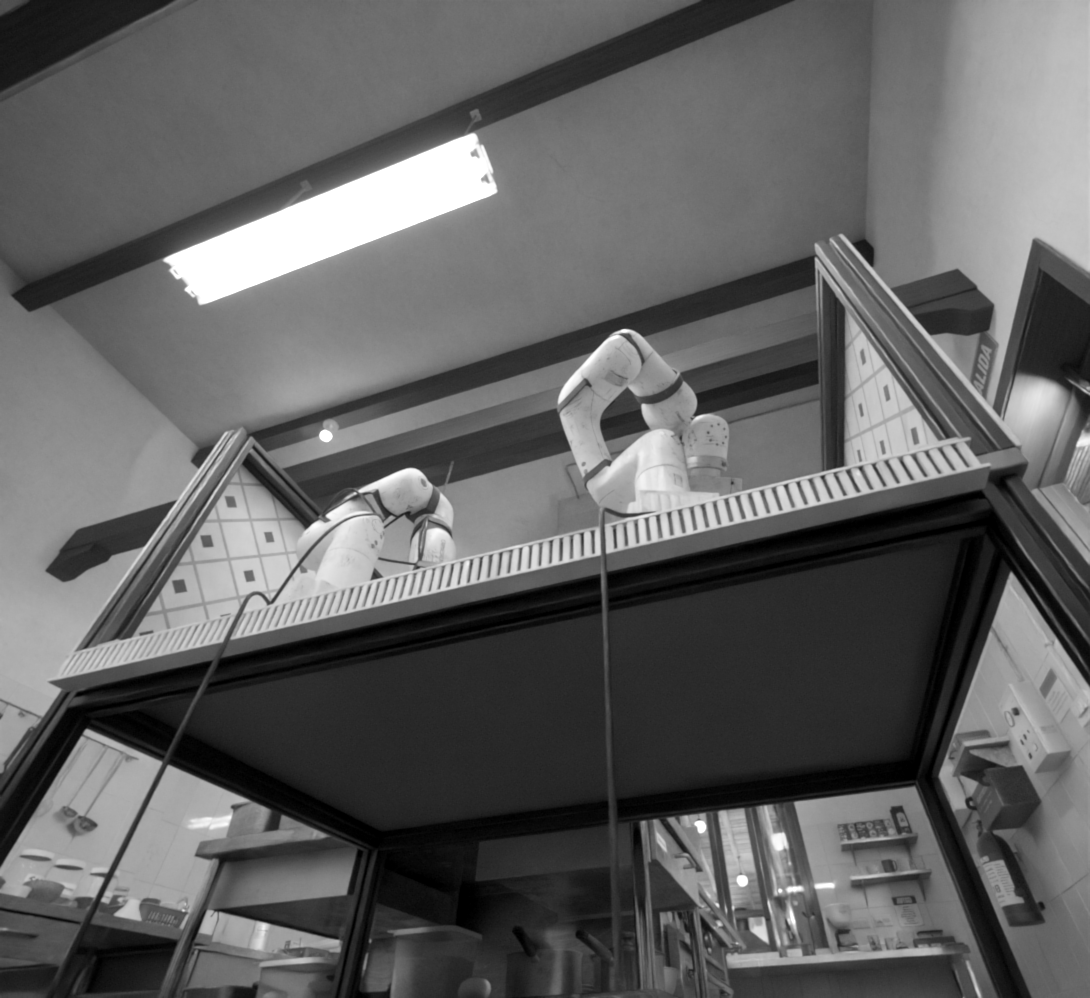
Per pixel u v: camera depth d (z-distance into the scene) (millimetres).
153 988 2494
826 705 923
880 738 1024
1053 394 2045
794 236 3076
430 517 1171
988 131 1834
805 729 988
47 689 2837
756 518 572
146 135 2677
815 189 2913
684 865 1577
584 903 1649
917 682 874
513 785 1148
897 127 2441
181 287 3193
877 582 688
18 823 709
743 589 692
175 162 2758
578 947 1813
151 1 1492
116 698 771
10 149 2703
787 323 2323
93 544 2966
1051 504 2310
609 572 641
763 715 944
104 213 2912
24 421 2998
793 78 2581
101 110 2604
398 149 2626
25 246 3017
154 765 3247
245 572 1187
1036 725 2257
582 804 1239
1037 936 2902
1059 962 2712
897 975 3939
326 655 706
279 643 714
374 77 2542
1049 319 1835
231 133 2679
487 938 1910
